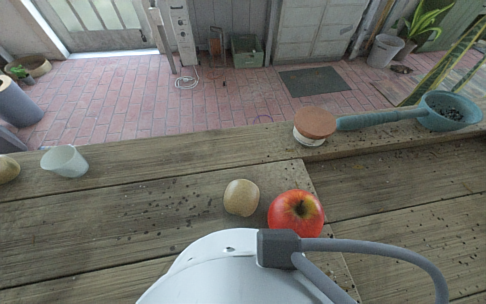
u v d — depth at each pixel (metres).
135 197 0.277
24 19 1.673
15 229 0.246
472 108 0.359
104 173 0.297
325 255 0.241
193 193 0.281
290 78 1.922
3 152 1.191
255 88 1.822
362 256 0.268
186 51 1.756
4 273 0.219
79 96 1.672
